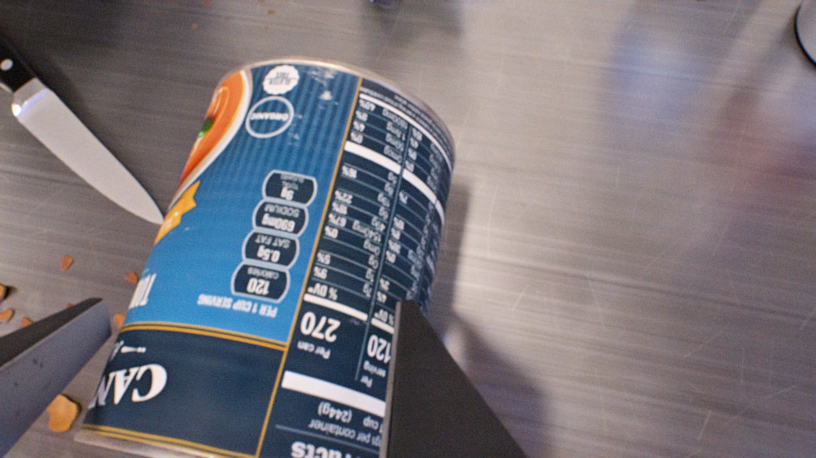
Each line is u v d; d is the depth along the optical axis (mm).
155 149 325
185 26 355
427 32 342
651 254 285
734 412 257
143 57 349
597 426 259
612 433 257
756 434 254
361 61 338
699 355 267
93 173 313
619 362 268
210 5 360
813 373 261
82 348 148
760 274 279
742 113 310
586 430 259
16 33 361
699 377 264
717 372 264
